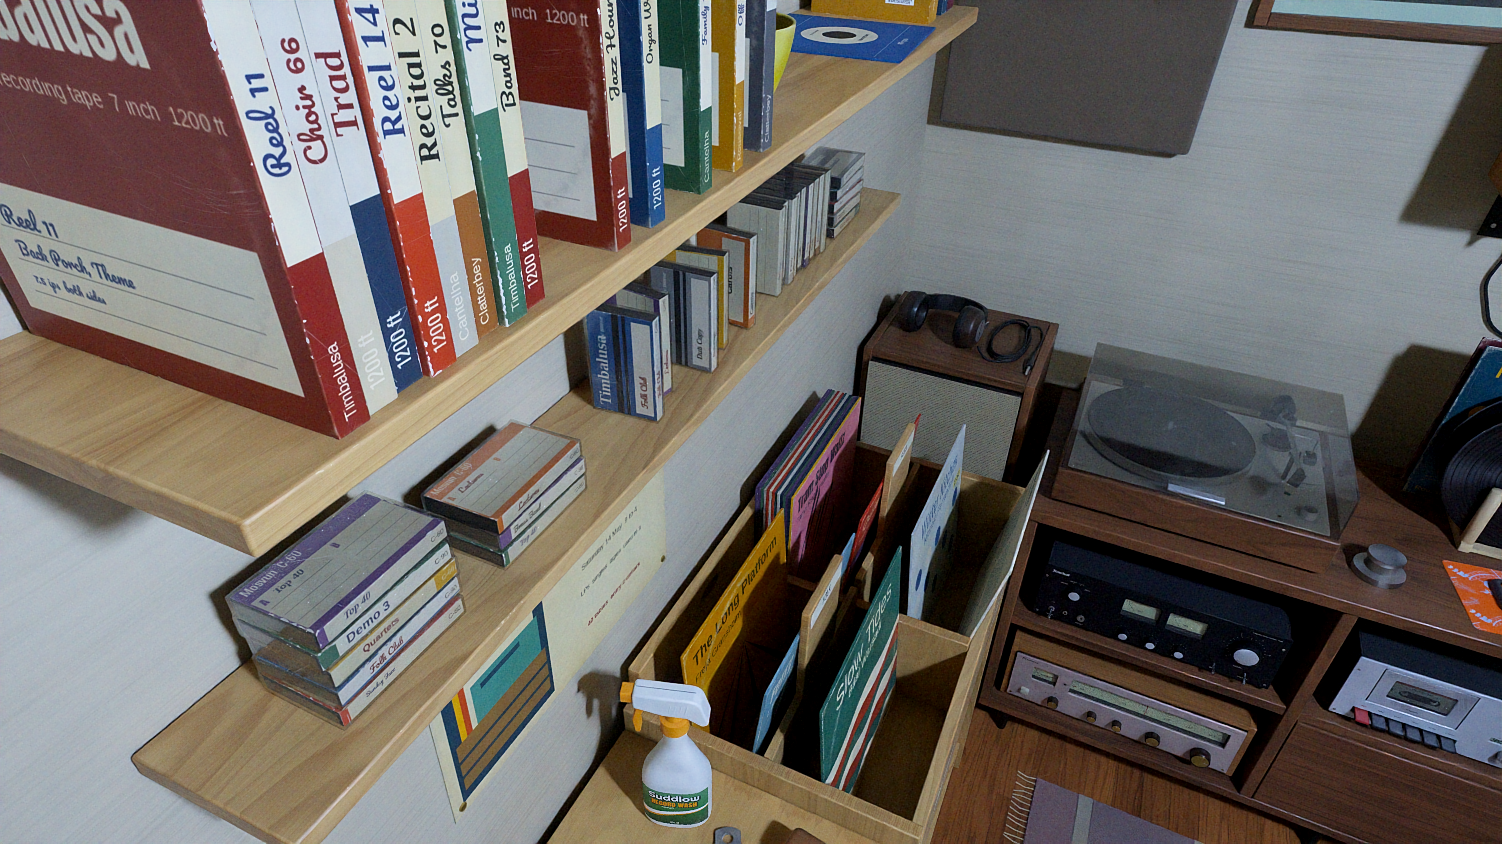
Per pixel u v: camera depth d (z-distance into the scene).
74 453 0.340
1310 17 1.511
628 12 0.467
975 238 1.973
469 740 0.859
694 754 1.006
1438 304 1.666
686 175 0.577
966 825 1.876
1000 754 2.017
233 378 0.359
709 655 1.152
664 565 1.197
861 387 1.875
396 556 0.546
